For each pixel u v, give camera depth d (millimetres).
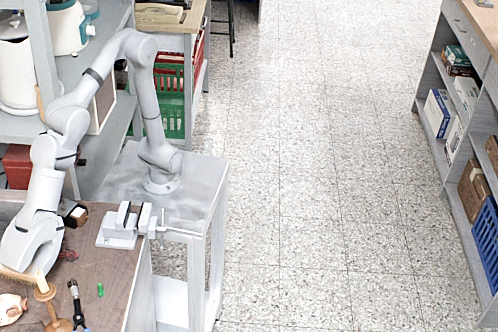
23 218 1001
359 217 2533
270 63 3575
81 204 1287
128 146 1571
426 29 4152
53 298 1080
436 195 2679
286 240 2401
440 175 2778
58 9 1460
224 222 1689
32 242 972
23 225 999
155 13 2061
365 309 2140
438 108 2843
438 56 2896
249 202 2571
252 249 2352
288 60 3620
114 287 1112
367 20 4193
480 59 2226
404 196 2660
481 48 2219
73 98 1012
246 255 2324
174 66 2665
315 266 2297
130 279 1130
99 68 1032
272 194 2621
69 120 985
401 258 2353
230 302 2136
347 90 3376
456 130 2629
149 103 1225
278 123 3065
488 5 2374
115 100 2026
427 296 2200
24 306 1017
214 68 3486
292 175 2734
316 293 2190
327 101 3266
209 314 1916
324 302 2158
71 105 1004
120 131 1915
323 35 3937
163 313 1792
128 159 1527
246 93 3282
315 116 3138
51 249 1024
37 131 1269
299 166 2790
